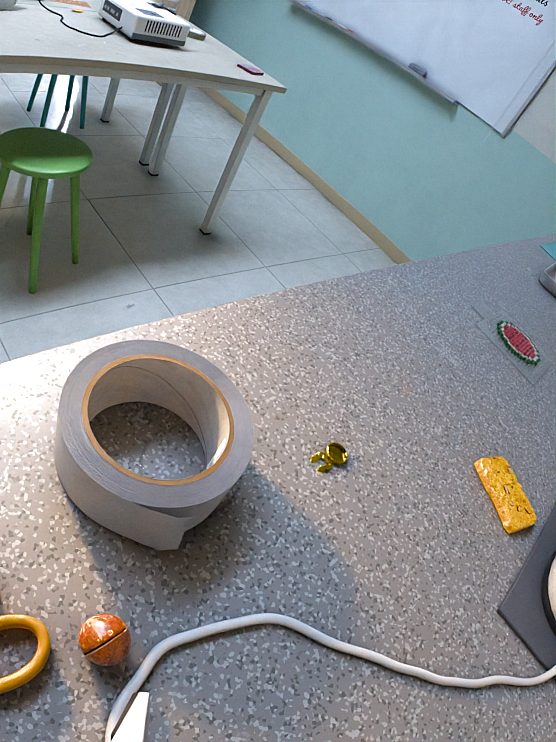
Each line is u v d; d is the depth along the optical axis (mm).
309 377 395
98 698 189
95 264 1677
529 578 348
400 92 2386
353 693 240
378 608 283
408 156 2488
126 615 221
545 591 338
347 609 275
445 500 371
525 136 2026
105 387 271
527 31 1814
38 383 283
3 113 2090
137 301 1650
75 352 311
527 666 295
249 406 348
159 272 1799
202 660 222
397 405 422
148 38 1335
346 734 222
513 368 573
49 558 222
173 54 1382
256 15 2842
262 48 2905
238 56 1693
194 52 1493
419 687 256
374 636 269
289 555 283
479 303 653
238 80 1464
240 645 235
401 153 2510
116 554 239
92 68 1151
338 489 333
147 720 115
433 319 557
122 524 237
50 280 1534
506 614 315
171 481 233
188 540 263
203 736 196
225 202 2362
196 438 310
